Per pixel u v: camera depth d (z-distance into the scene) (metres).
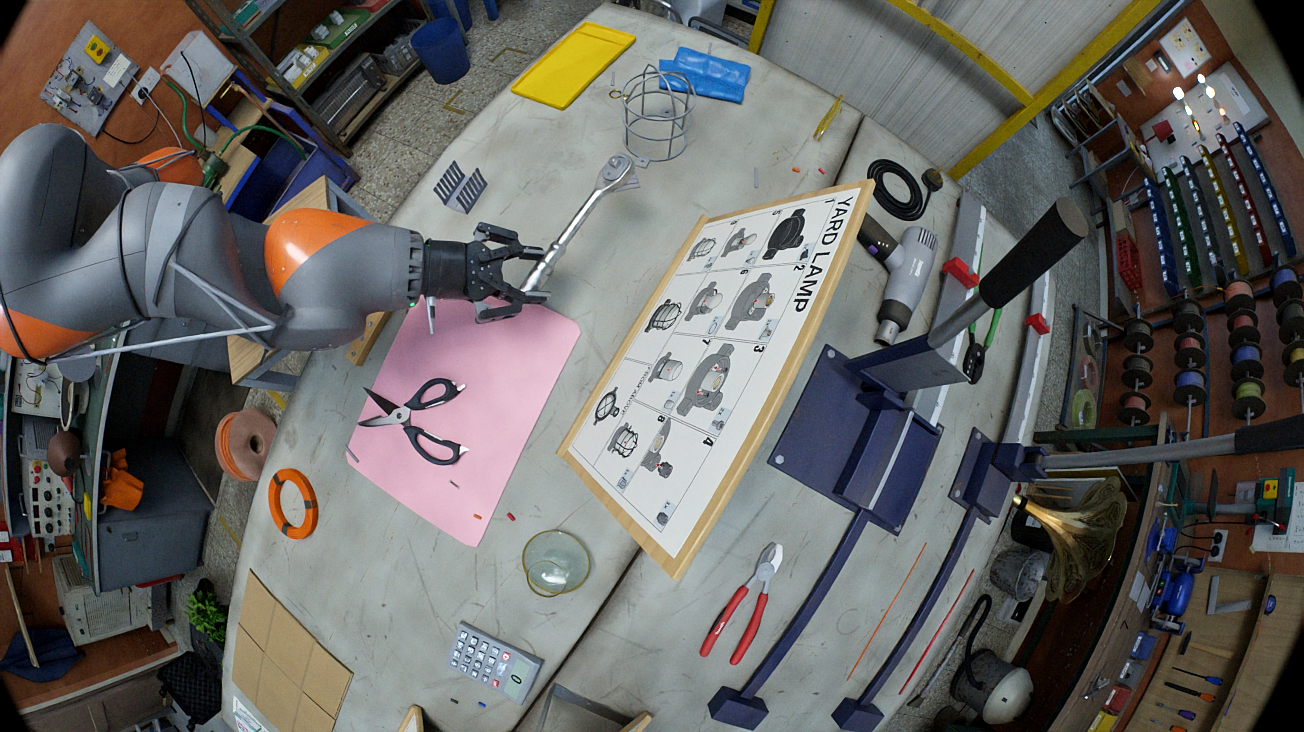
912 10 0.491
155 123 0.554
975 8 0.411
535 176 0.661
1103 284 1.576
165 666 0.695
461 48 1.490
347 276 0.344
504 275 0.631
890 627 0.552
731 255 0.514
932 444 0.560
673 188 0.662
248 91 0.967
